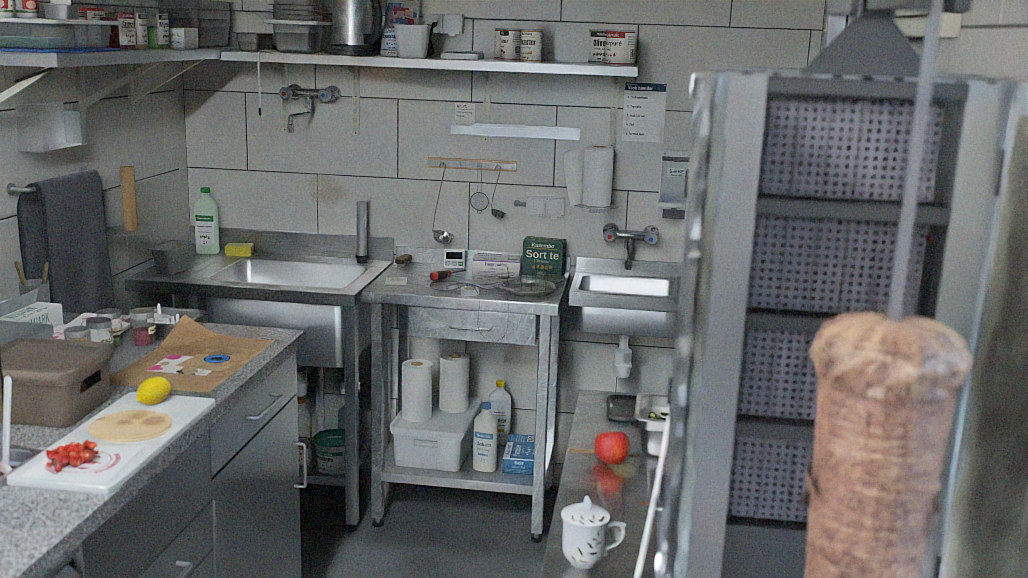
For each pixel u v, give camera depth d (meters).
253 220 3.964
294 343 2.737
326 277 3.827
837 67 1.298
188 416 2.142
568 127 3.689
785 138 1.341
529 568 3.440
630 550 1.880
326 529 3.658
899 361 1.024
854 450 1.062
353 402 3.518
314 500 3.877
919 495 1.067
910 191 1.039
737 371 1.406
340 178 3.874
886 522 1.070
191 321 2.719
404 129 3.793
